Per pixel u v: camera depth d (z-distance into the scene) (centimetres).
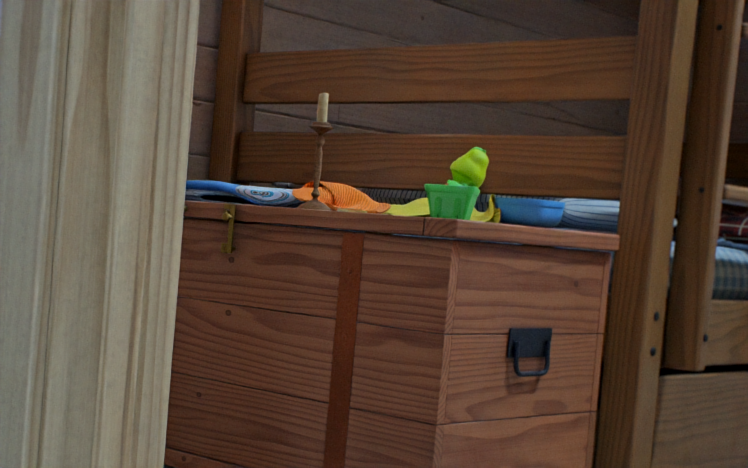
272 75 285.1
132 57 104.8
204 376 223.4
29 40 103.2
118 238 105.5
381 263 197.8
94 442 106.9
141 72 105.6
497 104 378.6
